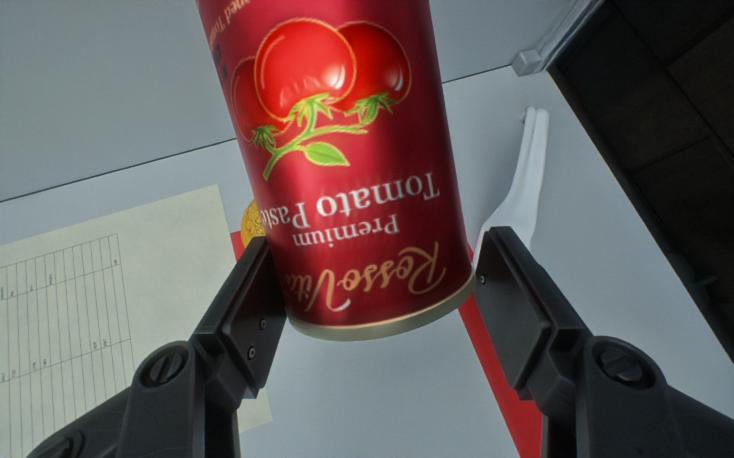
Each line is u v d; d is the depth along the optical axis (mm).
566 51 1020
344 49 62
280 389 218
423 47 72
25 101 179
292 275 80
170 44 176
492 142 285
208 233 248
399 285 72
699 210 810
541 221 264
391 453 209
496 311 82
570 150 286
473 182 272
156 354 61
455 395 221
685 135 787
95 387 213
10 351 217
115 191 256
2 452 200
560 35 269
